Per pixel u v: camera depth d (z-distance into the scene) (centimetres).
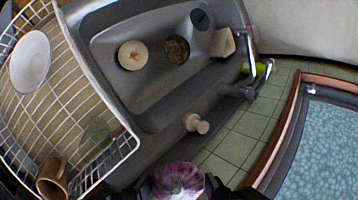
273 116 35.7
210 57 67.6
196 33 59.1
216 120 43.6
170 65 55.0
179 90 55.6
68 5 14.1
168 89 57.2
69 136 22.0
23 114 12.5
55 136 19.5
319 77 36.6
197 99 44.9
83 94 23.1
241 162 29.5
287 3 35.9
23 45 7.1
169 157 38.6
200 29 59.4
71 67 19.9
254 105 43.7
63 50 17.5
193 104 43.9
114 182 31.6
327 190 14.8
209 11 60.5
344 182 11.2
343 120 24.2
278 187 25.7
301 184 22.6
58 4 40.9
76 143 23.4
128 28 40.1
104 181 29.0
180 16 51.5
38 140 16.0
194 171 12.6
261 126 35.3
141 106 51.3
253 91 38.3
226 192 8.1
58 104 19.4
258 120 37.6
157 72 52.2
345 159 15.6
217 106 49.6
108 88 26.9
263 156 25.5
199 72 63.6
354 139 15.8
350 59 21.5
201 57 64.4
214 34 65.2
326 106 34.4
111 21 32.1
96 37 34.0
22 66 8.9
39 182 10.5
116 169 31.5
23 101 12.2
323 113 33.6
